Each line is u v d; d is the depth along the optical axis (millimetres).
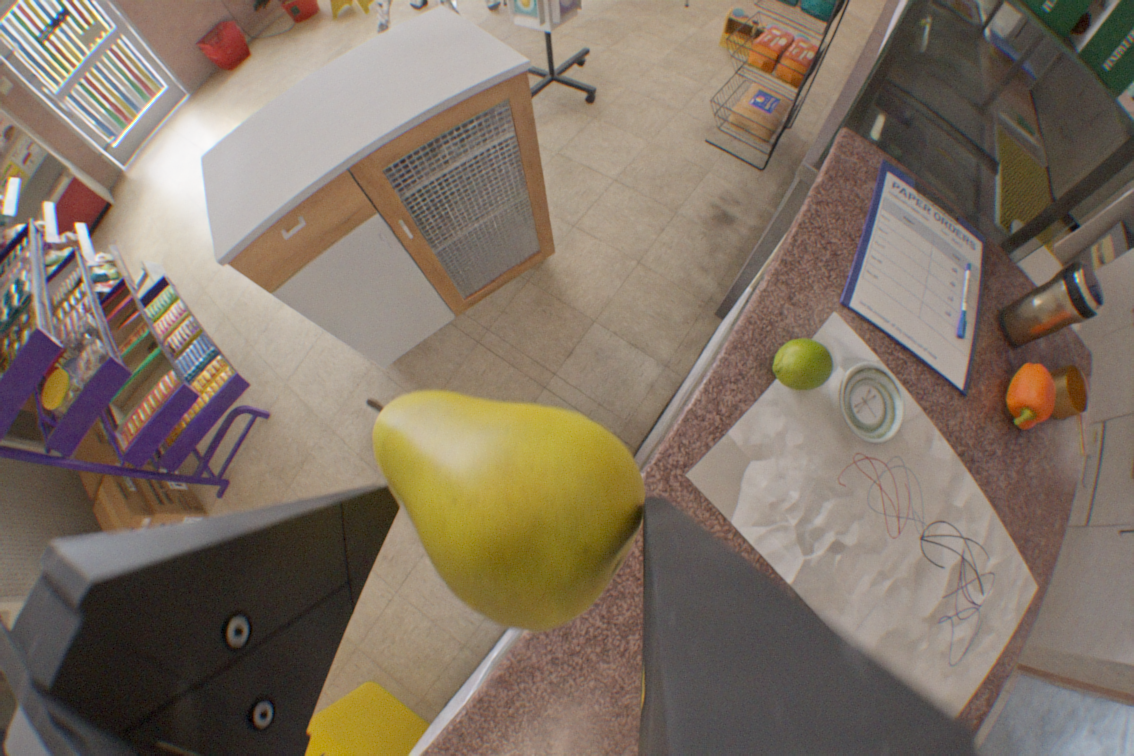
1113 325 909
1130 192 792
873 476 411
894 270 466
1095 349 1012
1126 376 780
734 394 443
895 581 378
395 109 690
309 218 724
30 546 698
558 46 1934
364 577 102
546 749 358
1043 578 347
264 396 1506
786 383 412
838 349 449
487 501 92
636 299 1520
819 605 381
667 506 97
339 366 1517
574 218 1618
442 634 1267
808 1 894
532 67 1758
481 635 1263
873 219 488
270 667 63
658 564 62
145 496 1120
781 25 1987
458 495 96
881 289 460
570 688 376
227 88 2187
